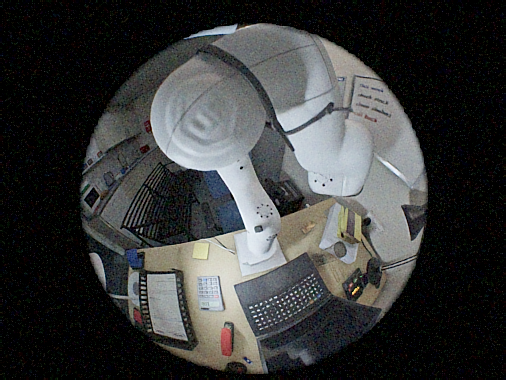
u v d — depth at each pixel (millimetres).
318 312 165
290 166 1130
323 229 453
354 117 287
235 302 249
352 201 493
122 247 683
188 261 344
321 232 443
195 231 1189
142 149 1370
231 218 819
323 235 412
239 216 829
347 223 326
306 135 80
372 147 57
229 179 219
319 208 553
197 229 1212
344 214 380
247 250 321
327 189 166
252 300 246
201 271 323
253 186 232
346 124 67
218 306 221
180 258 347
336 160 91
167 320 121
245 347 110
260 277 308
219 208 894
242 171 213
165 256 337
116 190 570
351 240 311
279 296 251
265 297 254
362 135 57
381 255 252
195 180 1992
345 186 140
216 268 340
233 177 216
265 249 263
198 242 413
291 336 111
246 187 231
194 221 1296
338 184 149
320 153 93
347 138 70
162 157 1937
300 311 200
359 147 64
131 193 895
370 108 167
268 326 171
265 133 924
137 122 931
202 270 327
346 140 71
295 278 295
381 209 287
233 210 874
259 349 84
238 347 108
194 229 1209
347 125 66
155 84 584
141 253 295
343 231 310
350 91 205
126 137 750
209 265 346
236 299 258
